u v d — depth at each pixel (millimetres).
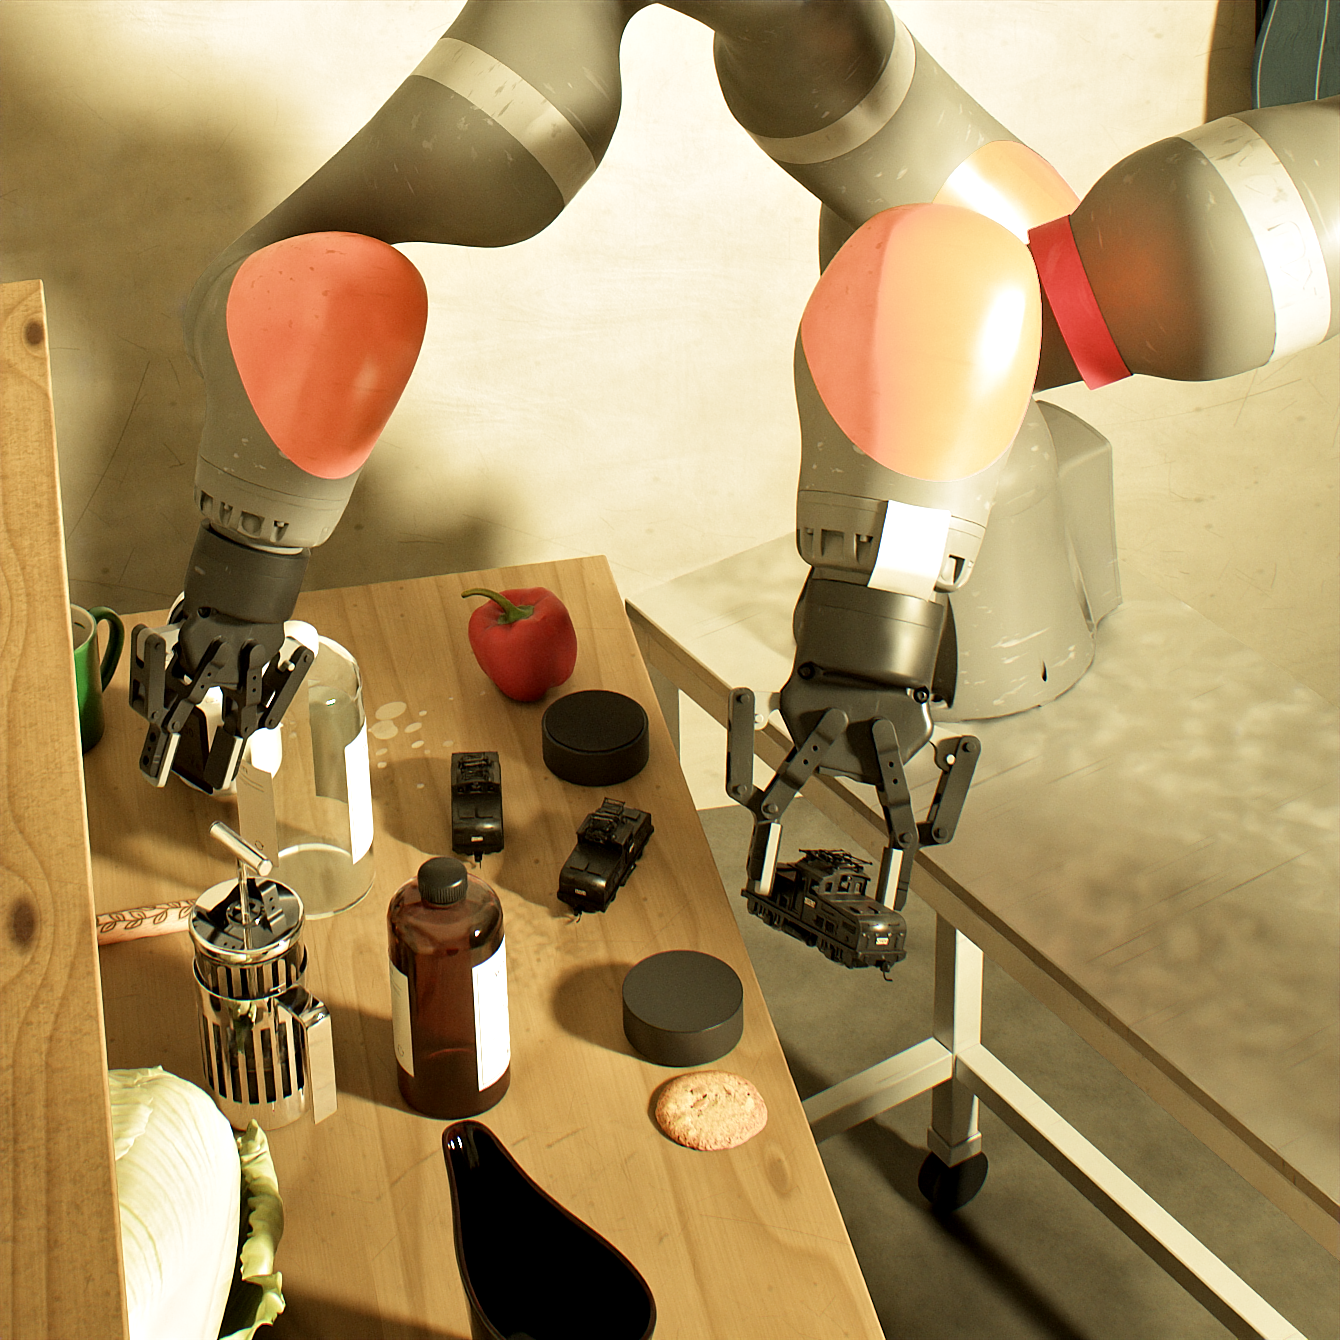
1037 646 2493
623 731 2379
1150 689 2512
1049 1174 3186
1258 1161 2090
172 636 2076
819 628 1726
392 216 2128
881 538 1710
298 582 2090
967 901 2317
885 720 1720
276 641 2119
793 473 3552
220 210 3324
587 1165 2030
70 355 3371
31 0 3199
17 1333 1178
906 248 1725
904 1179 3191
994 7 3345
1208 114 3432
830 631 1720
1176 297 1746
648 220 3395
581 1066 2110
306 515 2057
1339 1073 2126
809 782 2477
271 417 2036
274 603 2076
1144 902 2289
